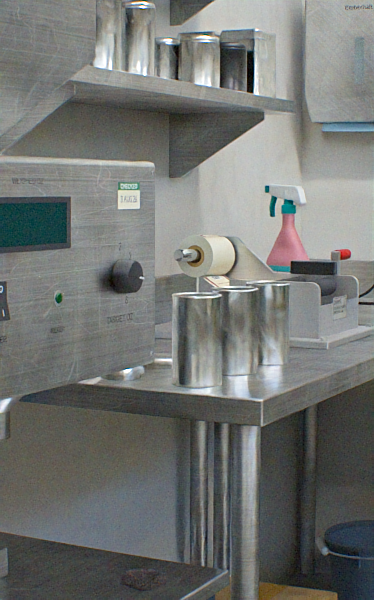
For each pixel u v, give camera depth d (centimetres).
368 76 285.8
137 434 238.2
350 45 287.4
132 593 140.0
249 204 281.1
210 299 162.5
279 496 304.2
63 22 136.7
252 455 158.4
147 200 145.7
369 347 205.3
